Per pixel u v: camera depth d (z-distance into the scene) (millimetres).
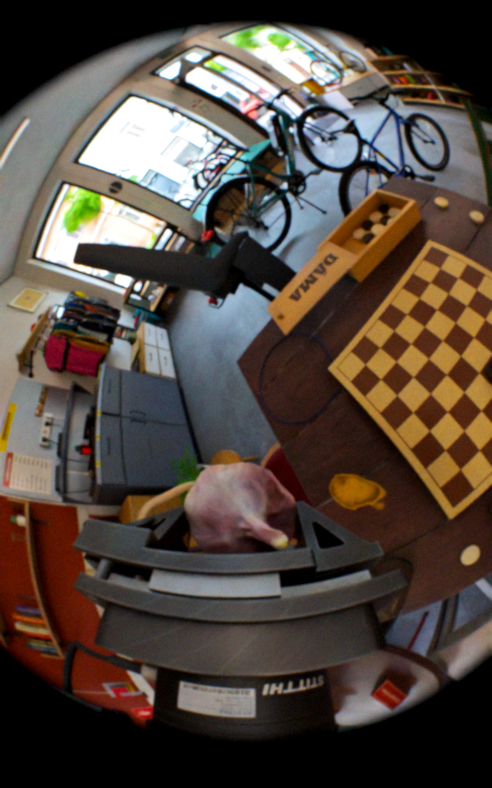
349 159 1280
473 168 428
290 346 445
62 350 1658
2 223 1000
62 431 1440
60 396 1698
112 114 1034
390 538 225
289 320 403
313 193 1556
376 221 326
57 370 1761
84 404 1851
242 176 1143
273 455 734
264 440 1414
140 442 1540
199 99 1264
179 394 2236
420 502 214
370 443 292
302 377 408
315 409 374
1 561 425
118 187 2036
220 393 1868
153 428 1719
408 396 255
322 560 71
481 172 390
